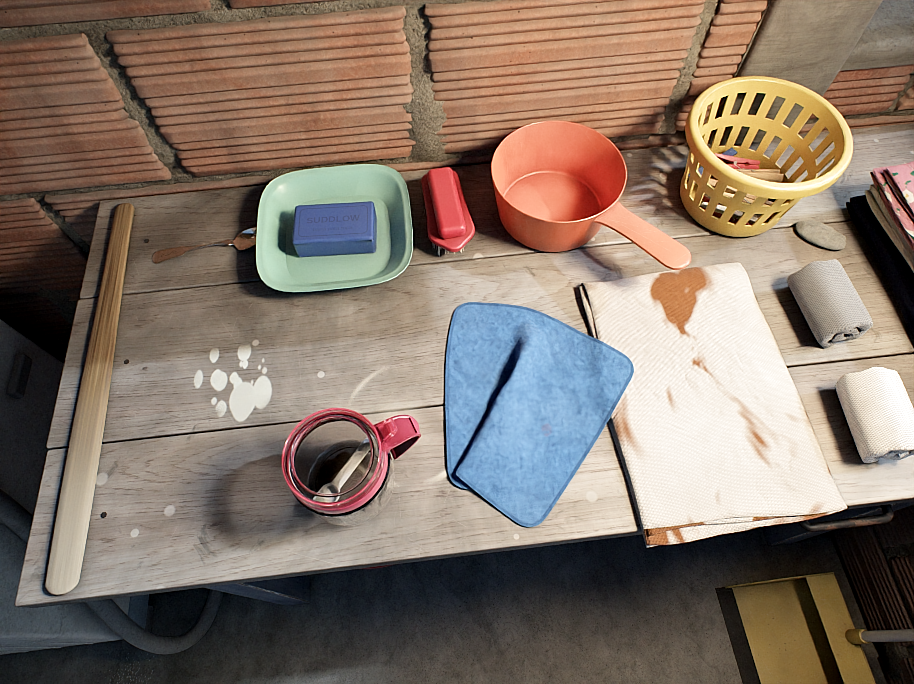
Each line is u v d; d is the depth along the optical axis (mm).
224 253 744
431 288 716
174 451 627
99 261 742
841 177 787
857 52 718
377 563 577
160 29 602
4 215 806
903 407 580
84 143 711
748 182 630
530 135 744
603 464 614
